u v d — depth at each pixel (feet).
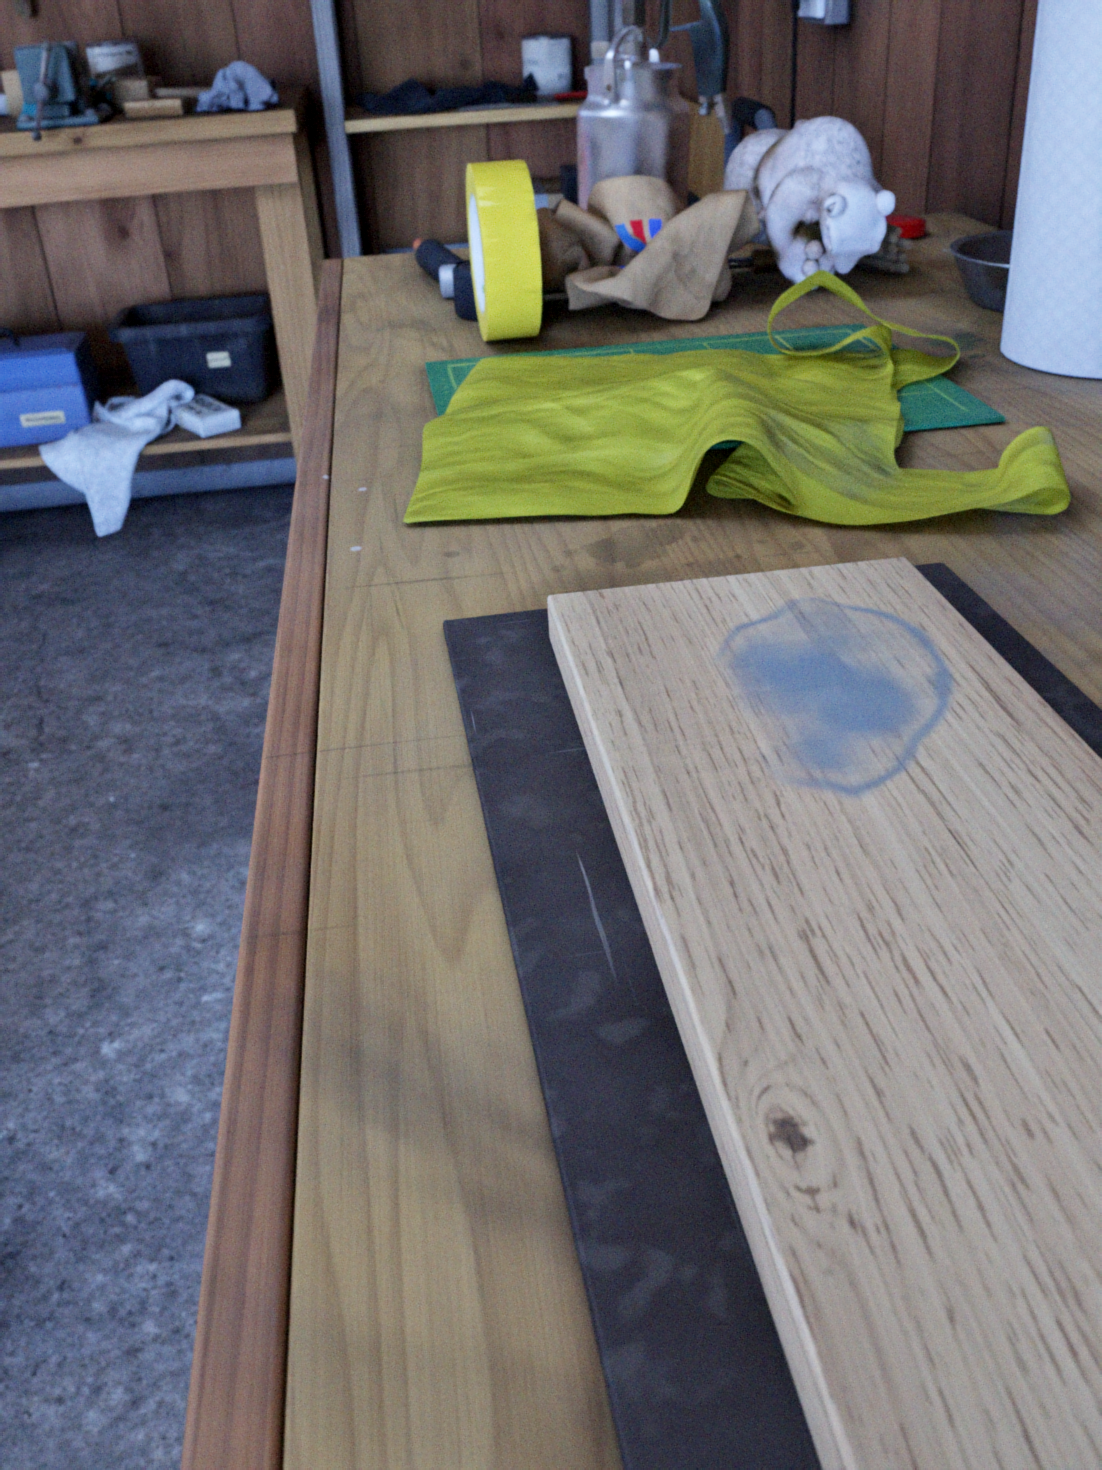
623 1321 0.805
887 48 4.568
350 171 8.840
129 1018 5.407
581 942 1.122
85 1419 3.875
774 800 1.182
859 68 4.854
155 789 6.942
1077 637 1.585
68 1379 3.992
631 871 1.167
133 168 7.798
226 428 9.076
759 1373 0.770
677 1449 0.733
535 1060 1.022
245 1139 0.966
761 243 3.484
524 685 1.525
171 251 9.975
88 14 9.098
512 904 1.172
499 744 1.413
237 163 7.861
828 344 2.762
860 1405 0.685
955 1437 0.667
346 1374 0.798
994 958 0.984
